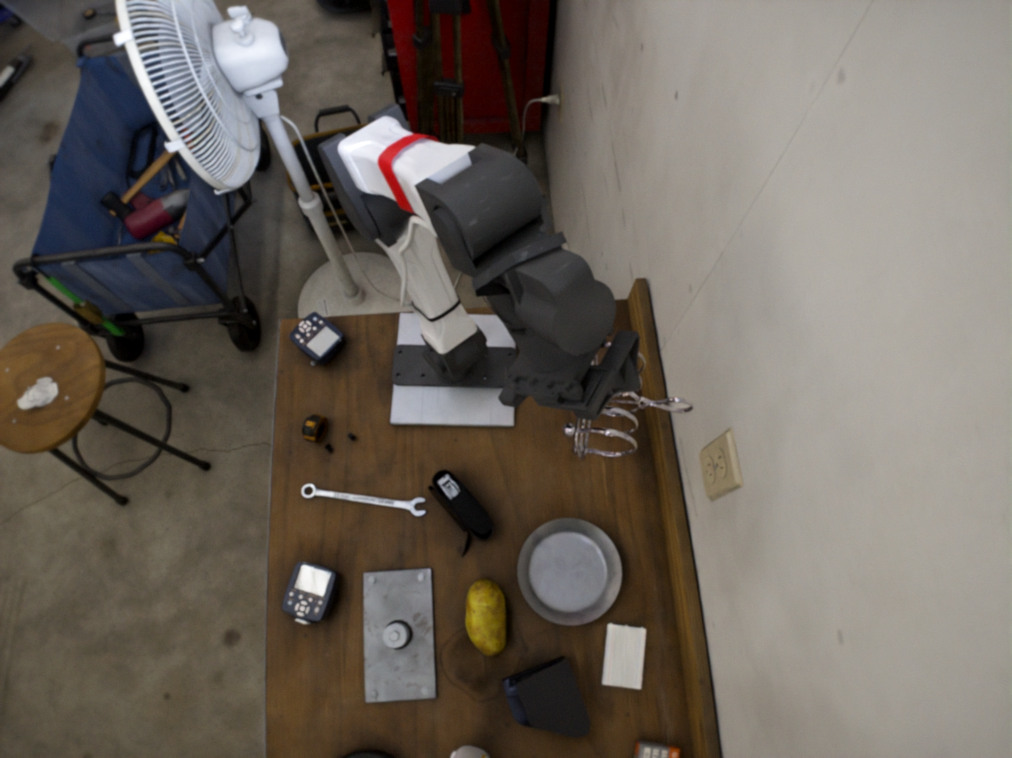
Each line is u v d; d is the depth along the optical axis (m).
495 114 2.064
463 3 1.461
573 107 1.578
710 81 0.666
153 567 1.731
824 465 0.493
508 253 0.458
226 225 1.679
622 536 0.912
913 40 0.339
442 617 0.868
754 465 0.631
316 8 2.514
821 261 0.476
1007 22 0.264
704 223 0.725
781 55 0.502
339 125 2.287
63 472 1.817
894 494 0.401
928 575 0.367
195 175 1.577
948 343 0.341
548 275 0.415
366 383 0.985
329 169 0.607
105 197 1.741
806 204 0.491
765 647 0.622
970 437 0.327
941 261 0.341
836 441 0.473
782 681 0.583
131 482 1.814
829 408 0.480
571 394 0.519
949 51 0.310
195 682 1.629
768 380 0.587
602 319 0.445
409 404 0.964
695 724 0.797
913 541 0.382
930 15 0.320
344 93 2.343
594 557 0.890
